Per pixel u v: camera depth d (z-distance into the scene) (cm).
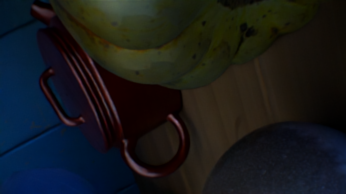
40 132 62.5
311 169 24.1
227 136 40.8
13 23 58.0
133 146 43.9
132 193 69.3
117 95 41.8
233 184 25.2
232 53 20.5
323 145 25.0
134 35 17.3
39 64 60.2
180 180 54.6
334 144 25.1
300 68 29.4
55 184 10.0
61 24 43.1
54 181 10.1
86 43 19.3
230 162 26.1
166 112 44.5
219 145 42.8
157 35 17.5
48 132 62.9
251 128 37.1
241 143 26.7
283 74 30.9
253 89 34.5
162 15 16.9
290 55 29.6
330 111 28.9
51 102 44.8
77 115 45.7
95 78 41.6
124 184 68.5
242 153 26.0
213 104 40.3
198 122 44.1
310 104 30.1
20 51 59.1
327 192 23.4
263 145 25.6
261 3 20.1
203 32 19.0
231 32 19.9
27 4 58.0
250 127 37.1
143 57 18.7
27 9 58.1
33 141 62.5
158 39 17.6
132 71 19.1
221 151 43.0
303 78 29.5
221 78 37.4
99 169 66.6
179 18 17.3
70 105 46.1
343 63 26.3
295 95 30.9
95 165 66.3
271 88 32.7
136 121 43.2
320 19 26.3
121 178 68.1
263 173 24.6
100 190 67.5
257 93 34.3
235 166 25.6
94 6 17.0
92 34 18.9
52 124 62.8
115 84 41.7
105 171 67.0
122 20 17.0
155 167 43.4
